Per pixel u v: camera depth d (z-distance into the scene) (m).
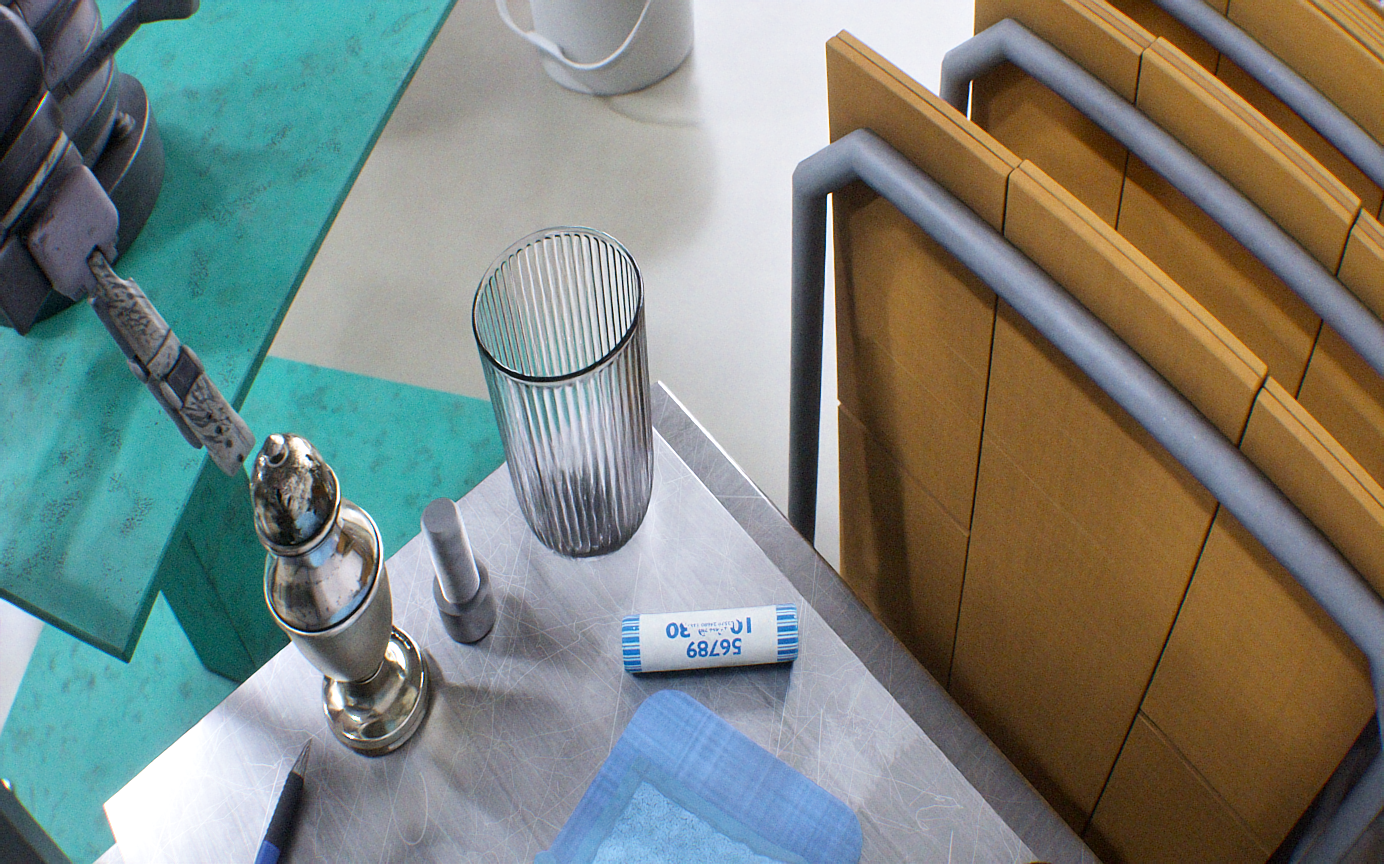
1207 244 0.583
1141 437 0.507
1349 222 0.478
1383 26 0.582
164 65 0.881
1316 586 0.407
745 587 0.552
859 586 0.892
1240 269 0.568
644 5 1.555
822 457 1.251
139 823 0.490
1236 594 0.492
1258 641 0.490
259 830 0.489
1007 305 0.554
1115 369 0.475
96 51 0.345
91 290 0.355
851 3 1.751
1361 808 0.420
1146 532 0.537
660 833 0.476
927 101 0.542
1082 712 0.679
